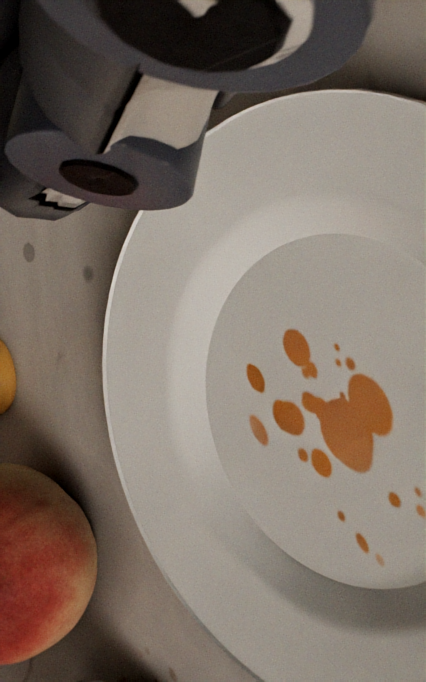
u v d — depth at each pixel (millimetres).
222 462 301
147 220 293
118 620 367
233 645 292
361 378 255
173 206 83
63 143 72
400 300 243
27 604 318
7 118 81
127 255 302
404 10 236
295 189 252
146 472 314
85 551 340
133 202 84
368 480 259
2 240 388
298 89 264
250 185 262
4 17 84
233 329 289
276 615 280
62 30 55
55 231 359
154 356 304
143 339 306
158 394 306
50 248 363
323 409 266
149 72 54
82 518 352
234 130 260
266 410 283
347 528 267
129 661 365
